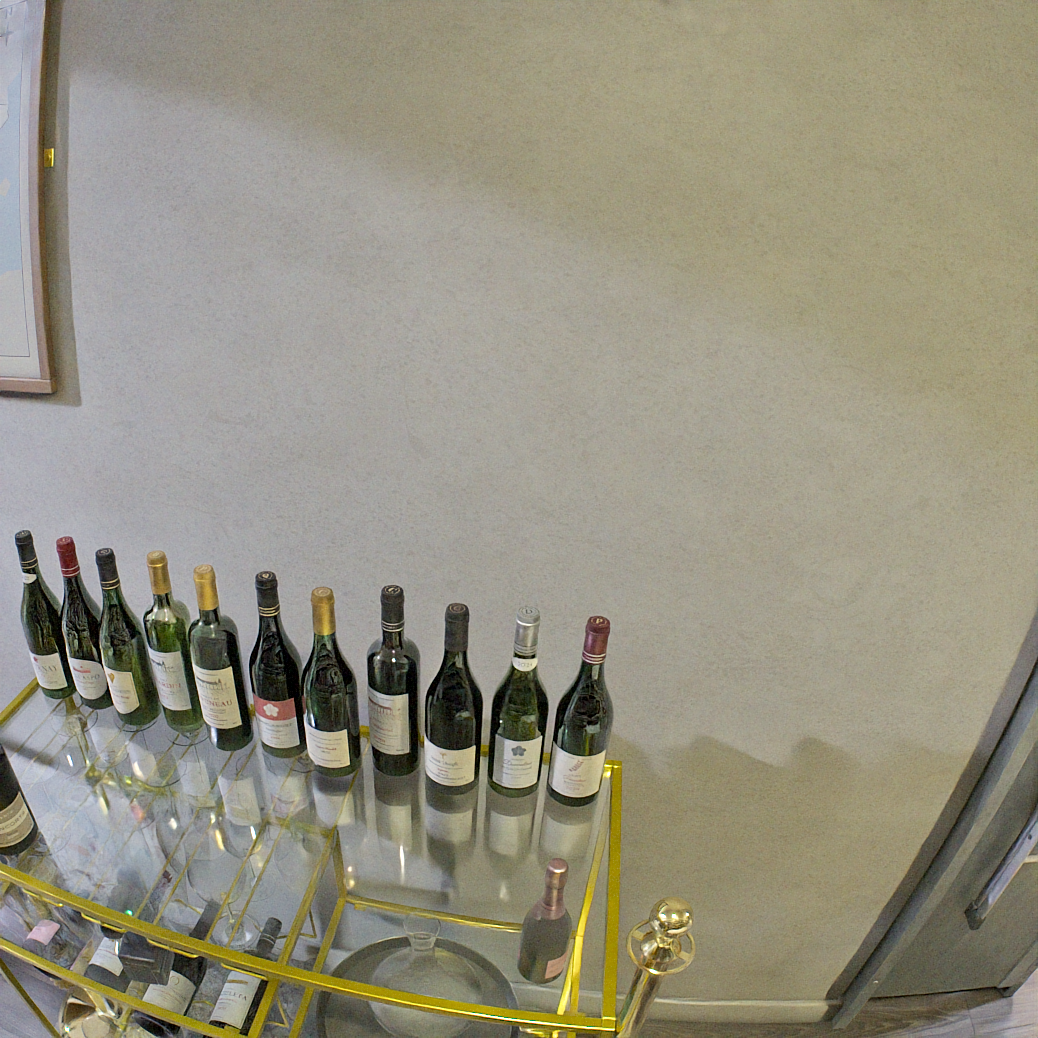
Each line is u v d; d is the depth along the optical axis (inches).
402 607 37.45
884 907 52.94
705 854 51.94
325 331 39.73
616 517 41.88
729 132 32.88
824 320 35.92
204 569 37.35
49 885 29.28
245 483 44.22
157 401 42.81
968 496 38.37
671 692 46.16
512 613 45.29
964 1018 58.07
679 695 46.18
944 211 32.55
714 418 38.86
